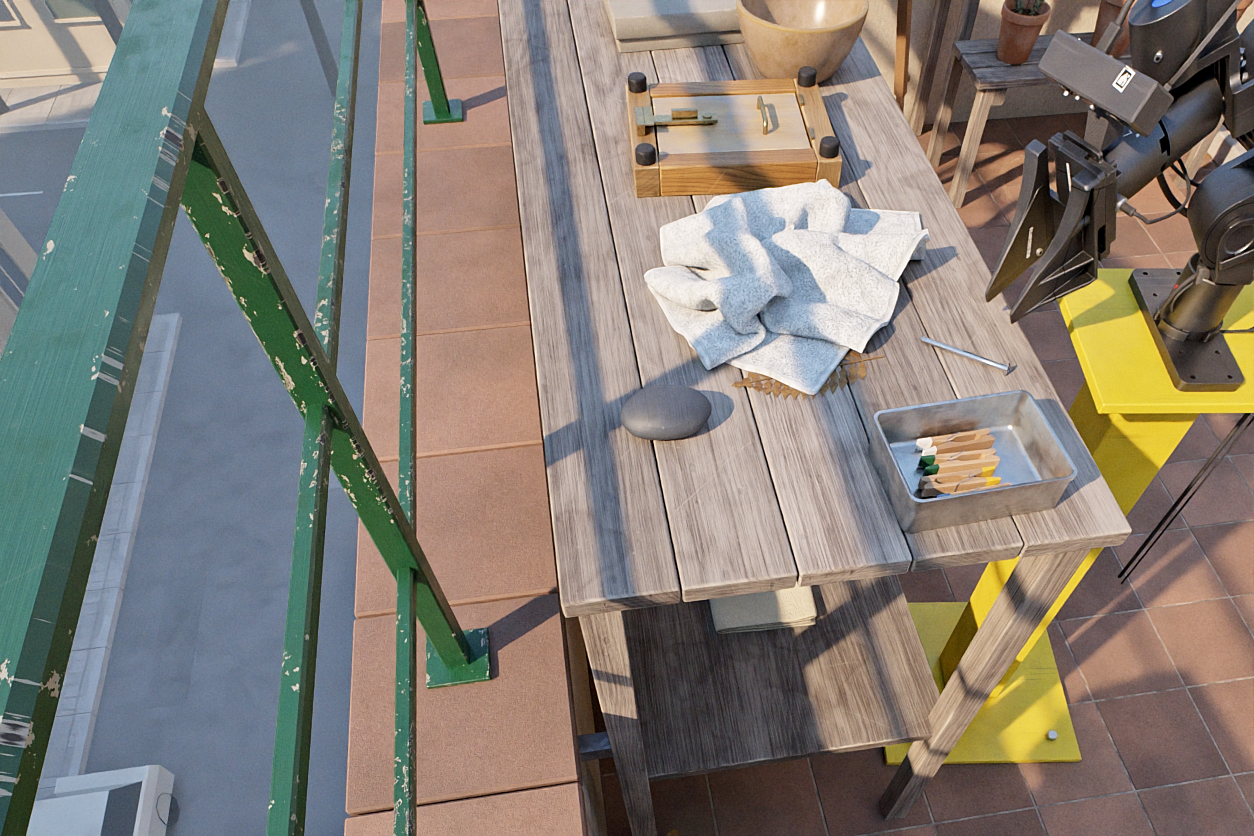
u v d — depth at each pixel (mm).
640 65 992
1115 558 1594
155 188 307
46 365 256
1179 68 589
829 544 632
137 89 339
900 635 1107
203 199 385
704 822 1313
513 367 1008
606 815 1316
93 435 245
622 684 760
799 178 854
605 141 907
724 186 853
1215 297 740
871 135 923
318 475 469
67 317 268
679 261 773
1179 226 2142
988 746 1375
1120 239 2110
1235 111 601
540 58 996
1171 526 1636
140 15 371
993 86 1899
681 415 662
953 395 716
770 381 721
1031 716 1404
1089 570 1578
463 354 1018
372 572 852
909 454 677
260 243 415
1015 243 700
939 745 1051
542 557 865
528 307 1066
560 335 746
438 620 717
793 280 773
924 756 1083
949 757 1363
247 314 439
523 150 895
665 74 982
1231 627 1518
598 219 835
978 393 718
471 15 1460
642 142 851
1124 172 635
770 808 1327
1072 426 700
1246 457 1734
